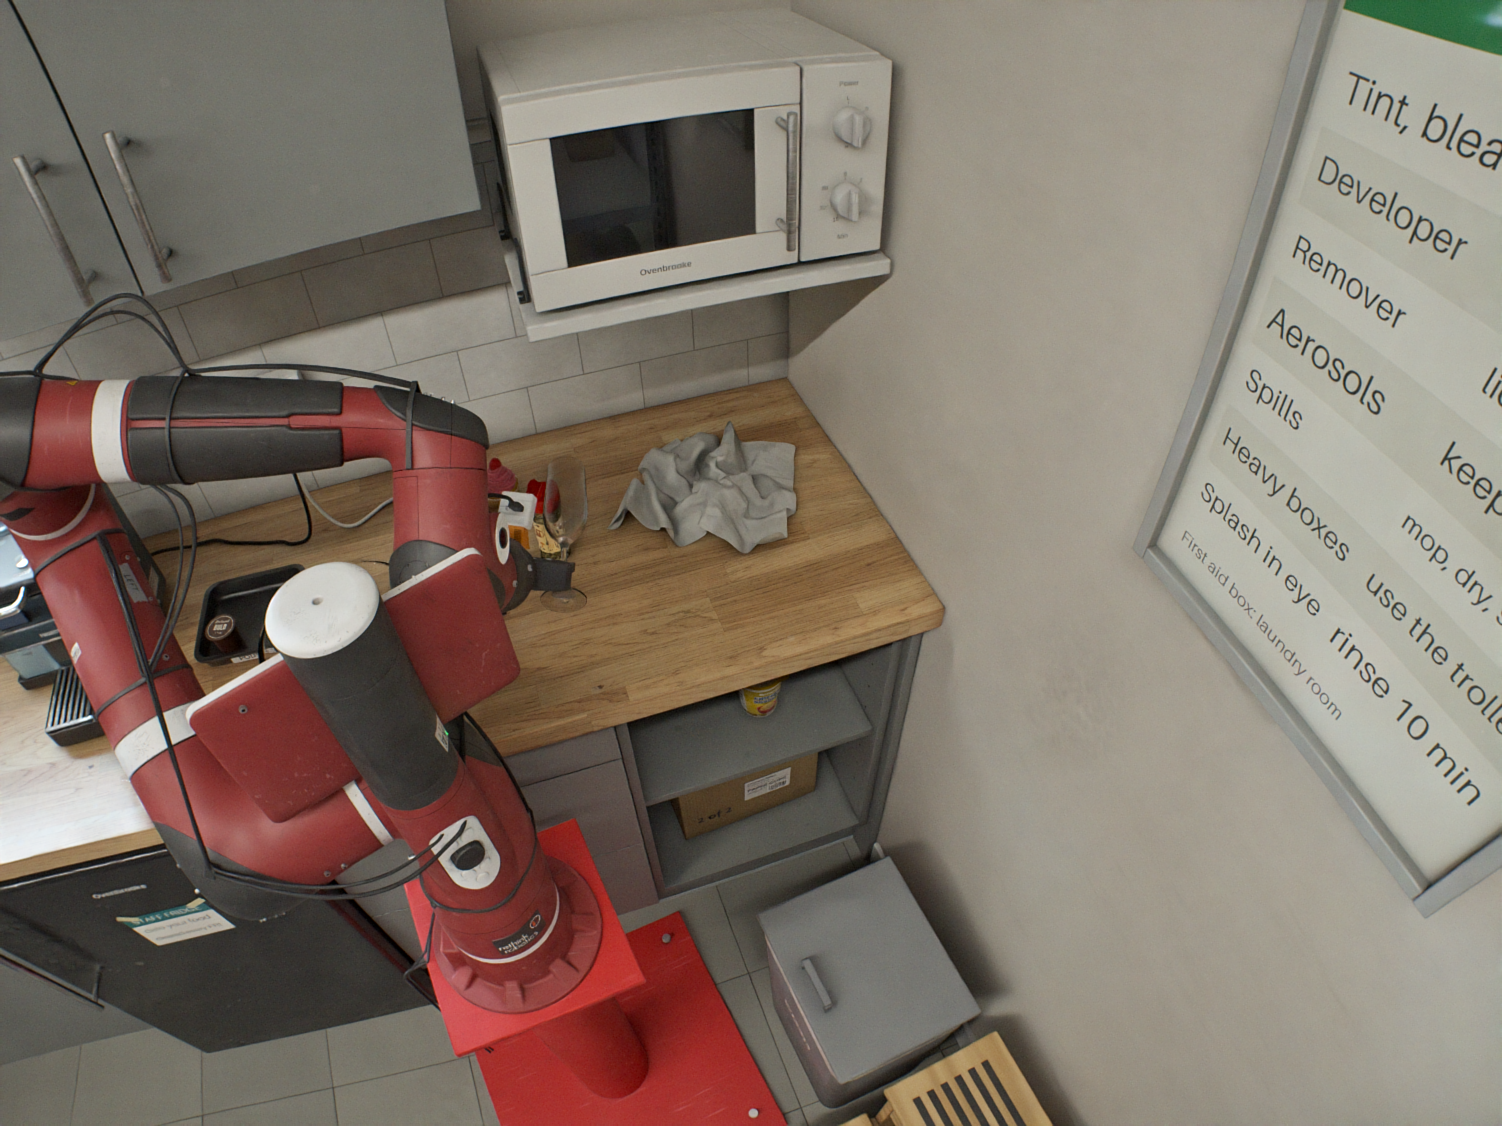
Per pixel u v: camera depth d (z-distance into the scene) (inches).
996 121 31.23
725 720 60.91
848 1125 50.56
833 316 52.67
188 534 53.03
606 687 44.33
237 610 47.96
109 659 26.62
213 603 47.75
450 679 27.33
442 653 26.46
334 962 52.91
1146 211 25.18
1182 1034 32.87
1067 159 28.04
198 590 49.35
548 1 40.95
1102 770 35.99
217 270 32.83
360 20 28.52
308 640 20.54
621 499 54.56
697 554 51.03
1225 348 22.78
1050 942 44.22
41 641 36.29
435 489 27.89
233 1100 57.06
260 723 22.79
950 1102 43.90
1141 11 22.23
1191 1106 32.75
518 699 43.80
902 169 39.41
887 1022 47.16
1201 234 23.23
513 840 32.09
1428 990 19.82
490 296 51.42
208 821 26.03
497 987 36.10
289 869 26.79
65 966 43.37
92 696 26.61
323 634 20.66
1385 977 21.37
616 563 50.61
